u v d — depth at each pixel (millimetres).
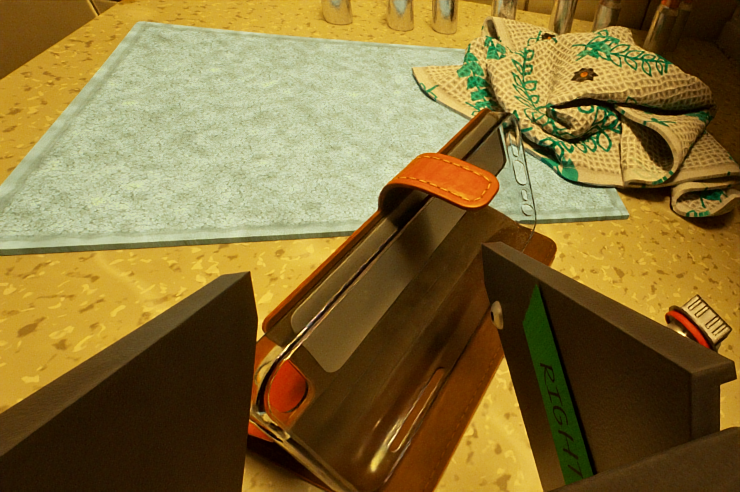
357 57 361
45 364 167
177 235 210
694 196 320
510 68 334
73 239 199
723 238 299
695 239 292
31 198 210
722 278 271
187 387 55
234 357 71
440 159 148
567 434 61
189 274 202
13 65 514
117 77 282
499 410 187
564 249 262
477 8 500
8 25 486
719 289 264
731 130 415
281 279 210
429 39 420
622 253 269
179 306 63
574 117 306
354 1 446
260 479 154
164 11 356
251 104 291
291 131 280
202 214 222
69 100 265
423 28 435
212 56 320
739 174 316
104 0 478
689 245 287
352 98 319
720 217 315
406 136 300
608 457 50
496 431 181
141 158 239
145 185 227
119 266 199
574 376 57
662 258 273
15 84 265
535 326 69
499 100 322
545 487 75
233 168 248
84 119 251
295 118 290
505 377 198
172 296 193
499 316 90
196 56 316
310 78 326
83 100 261
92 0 477
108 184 223
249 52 333
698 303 207
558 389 62
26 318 177
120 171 230
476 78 353
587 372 53
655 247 279
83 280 191
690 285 262
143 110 266
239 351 74
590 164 304
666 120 315
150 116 263
